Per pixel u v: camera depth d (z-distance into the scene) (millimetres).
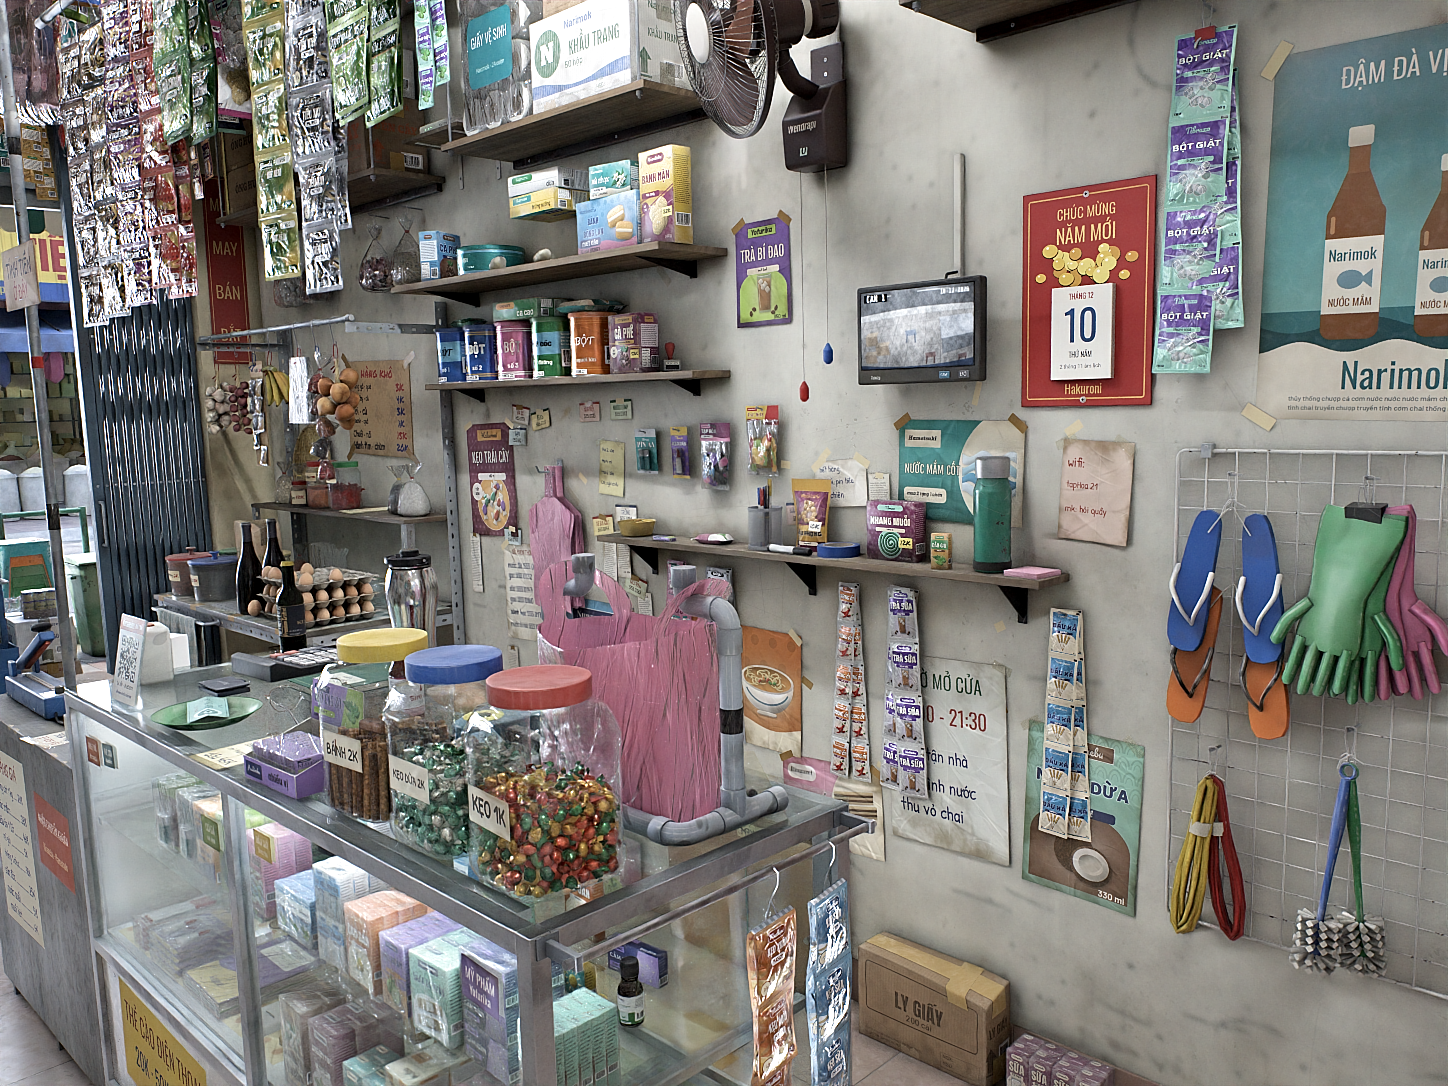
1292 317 1853
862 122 2406
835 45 2419
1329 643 1772
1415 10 1687
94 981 2246
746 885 1251
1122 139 2019
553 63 2742
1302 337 1846
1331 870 1826
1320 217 1807
